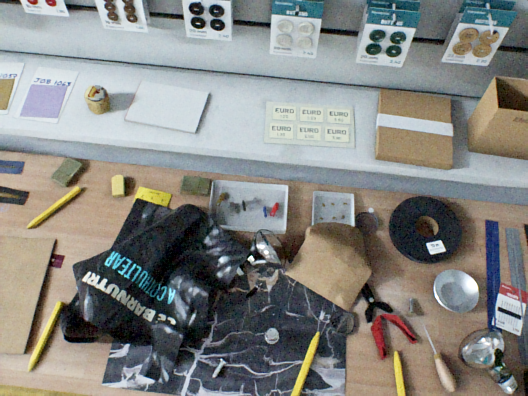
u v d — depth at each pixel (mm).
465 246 971
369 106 764
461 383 847
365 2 640
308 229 934
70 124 733
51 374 838
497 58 697
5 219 975
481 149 718
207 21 652
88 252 946
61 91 760
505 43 673
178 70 790
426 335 885
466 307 896
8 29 749
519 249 969
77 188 999
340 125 743
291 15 609
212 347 865
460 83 746
